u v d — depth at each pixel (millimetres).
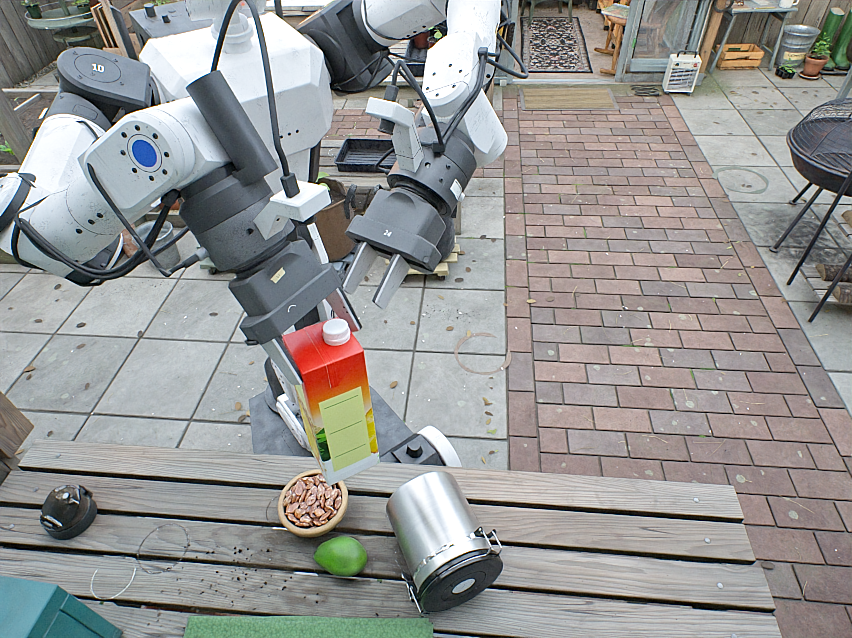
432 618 792
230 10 470
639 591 809
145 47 845
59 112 711
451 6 708
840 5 4283
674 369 2133
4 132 2123
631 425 1954
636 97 3997
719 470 1815
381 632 777
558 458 1868
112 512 938
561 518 894
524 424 1974
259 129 868
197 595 827
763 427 1929
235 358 2257
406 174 600
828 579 1557
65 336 2385
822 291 2252
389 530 889
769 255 2625
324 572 853
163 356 2277
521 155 3422
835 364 2124
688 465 1833
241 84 819
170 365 2239
